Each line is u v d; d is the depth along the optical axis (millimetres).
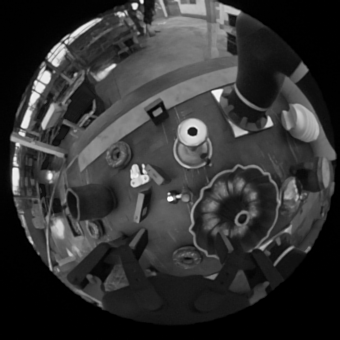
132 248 74
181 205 329
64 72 1398
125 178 377
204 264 275
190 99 378
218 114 350
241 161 314
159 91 409
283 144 283
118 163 346
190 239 305
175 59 1369
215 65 400
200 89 371
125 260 53
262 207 246
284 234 198
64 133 1549
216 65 398
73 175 445
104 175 398
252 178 266
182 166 347
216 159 331
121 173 383
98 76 1780
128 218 353
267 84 136
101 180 396
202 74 389
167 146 365
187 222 317
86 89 733
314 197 183
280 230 230
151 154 371
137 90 480
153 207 344
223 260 65
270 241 220
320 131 129
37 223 1215
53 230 1503
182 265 255
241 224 201
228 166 319
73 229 967
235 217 209
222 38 1355
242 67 151
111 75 1629
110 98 1462
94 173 411
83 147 452
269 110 311
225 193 300
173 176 346
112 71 1664
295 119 187
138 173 340
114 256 59
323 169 84
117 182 381
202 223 292
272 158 290
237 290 191
